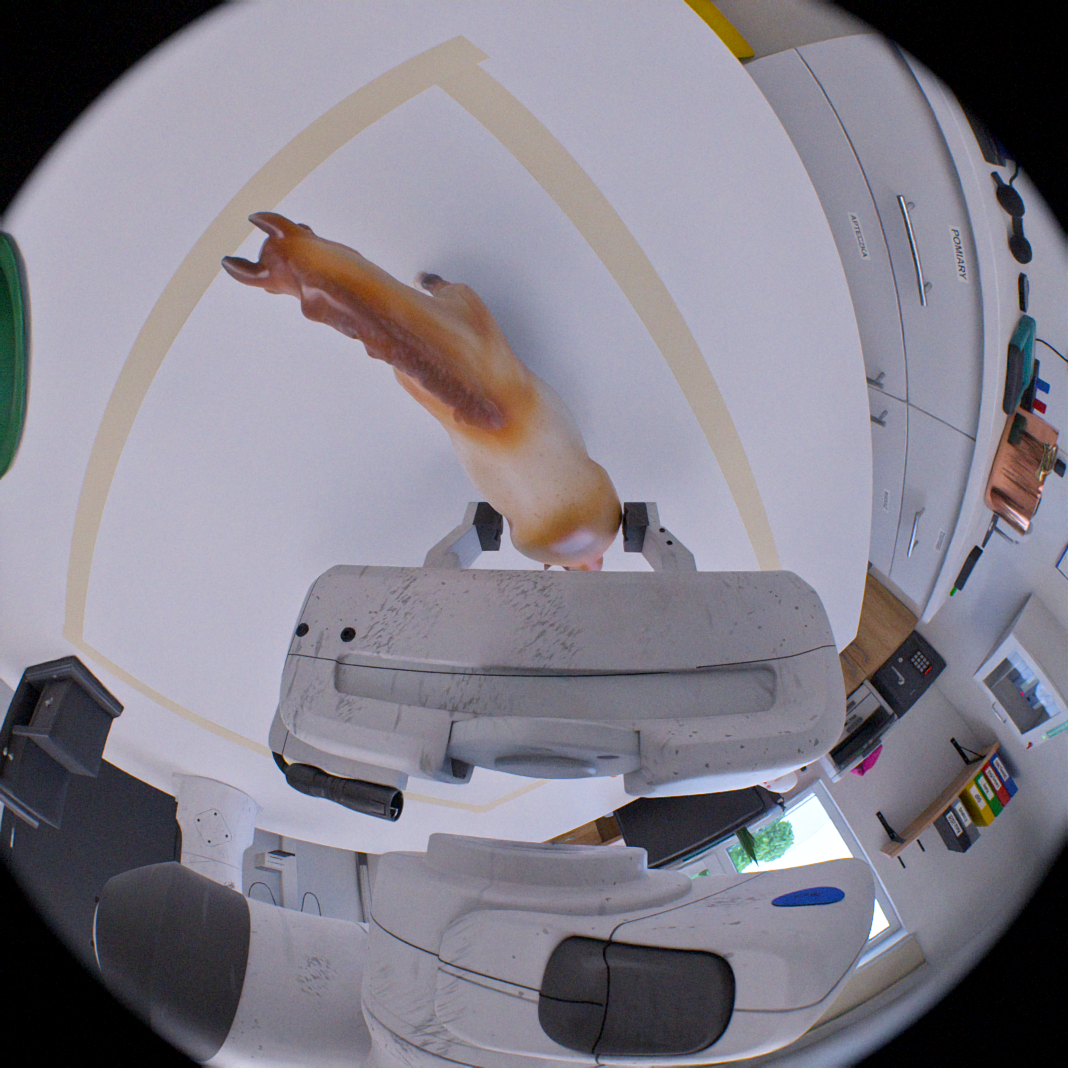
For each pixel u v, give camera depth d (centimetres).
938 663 114.5
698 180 17.3
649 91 12.6
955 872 50.3
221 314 15.6
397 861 7.0
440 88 11.2
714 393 27.3
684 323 23.6
